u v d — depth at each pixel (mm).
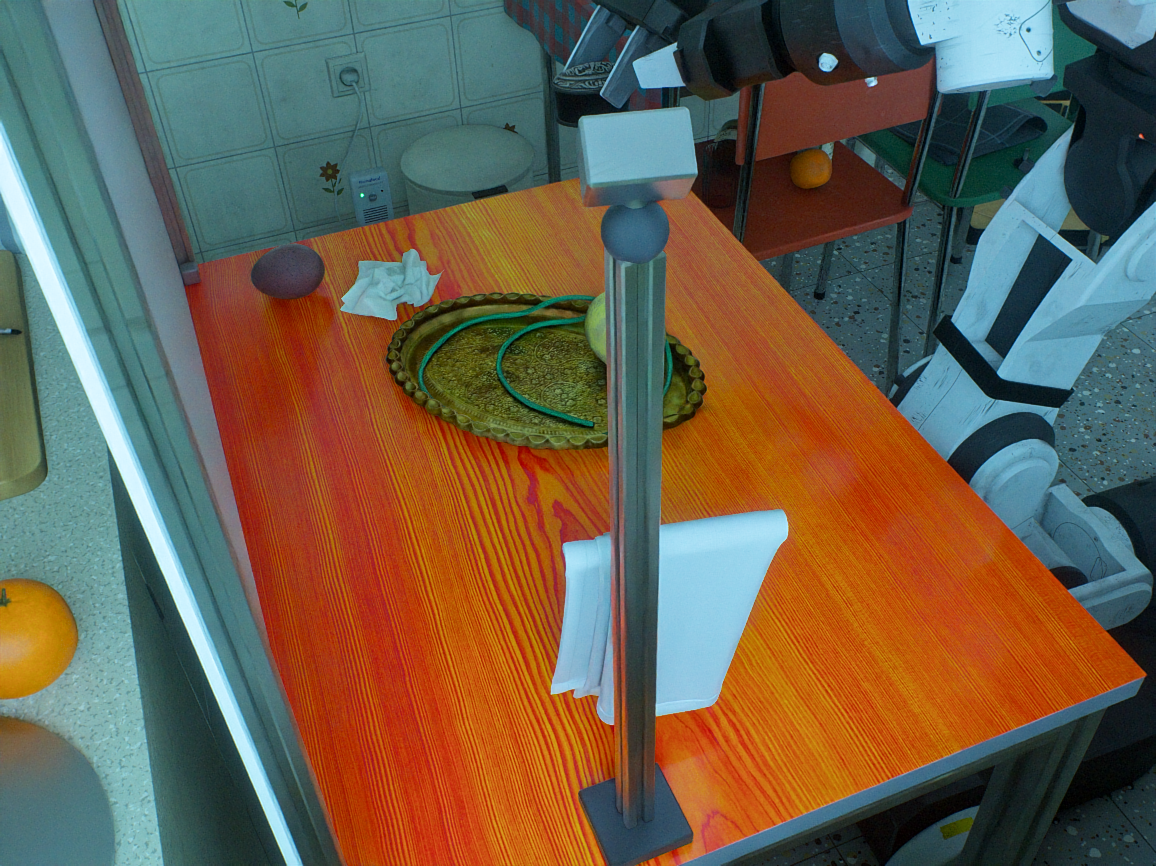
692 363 1109
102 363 359
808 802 774
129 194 774
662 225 447
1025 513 1283
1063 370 1221
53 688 727
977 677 845
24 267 1095
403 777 798
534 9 2142
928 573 922
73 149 314
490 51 2368
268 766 518
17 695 699
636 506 548
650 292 467
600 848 749
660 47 891
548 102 2401
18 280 1051
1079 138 1160
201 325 1207
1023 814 959
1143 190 1081
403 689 853
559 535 965
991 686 839
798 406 1080
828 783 784
